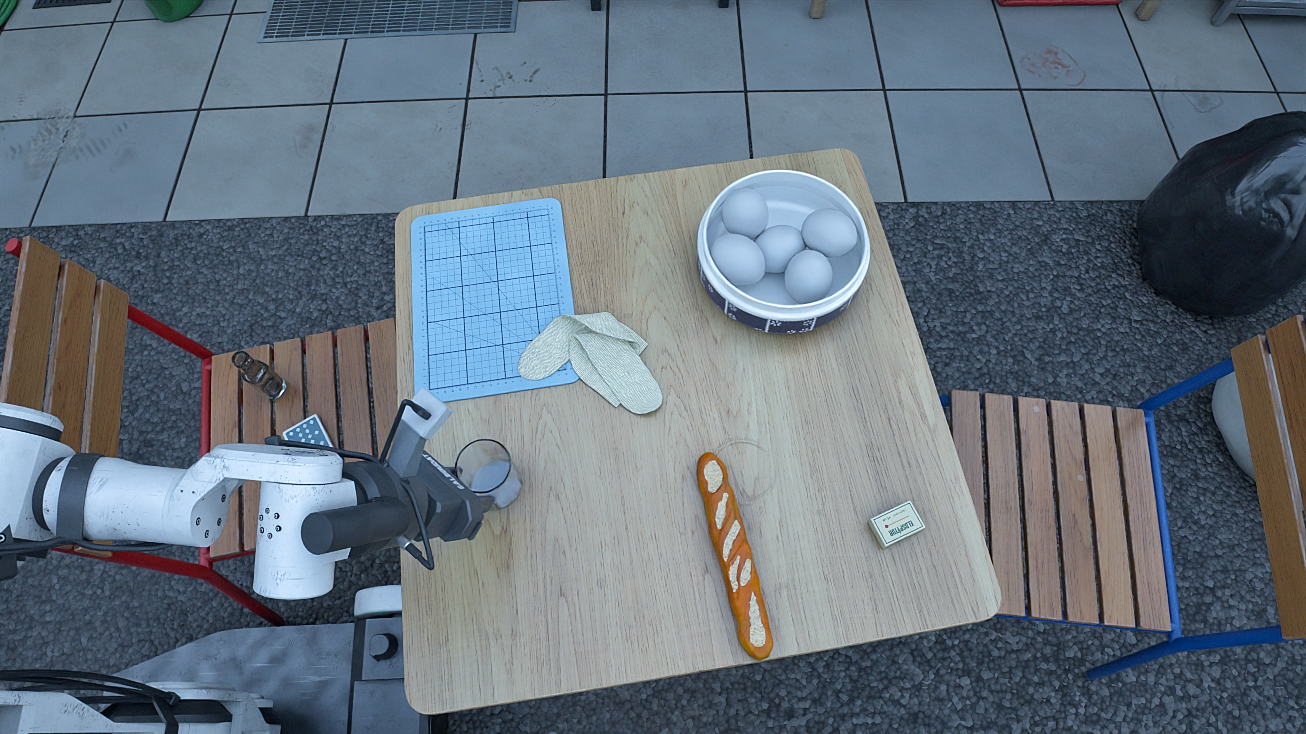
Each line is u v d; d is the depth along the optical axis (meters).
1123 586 1.167
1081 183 2.047
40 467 0.626
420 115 2.171
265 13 2.362
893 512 0.918
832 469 0.959
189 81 2.246
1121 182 2.048
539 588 0.903
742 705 1.523
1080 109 2.156
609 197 1.135
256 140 2.145
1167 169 2.066
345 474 0.703
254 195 2.064
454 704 0.850
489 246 1.098
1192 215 1.692
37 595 1.622
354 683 1.369
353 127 2.157
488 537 0.929
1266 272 1.632
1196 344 1.842
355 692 1.363
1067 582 1.172
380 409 1.307
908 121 2.140
